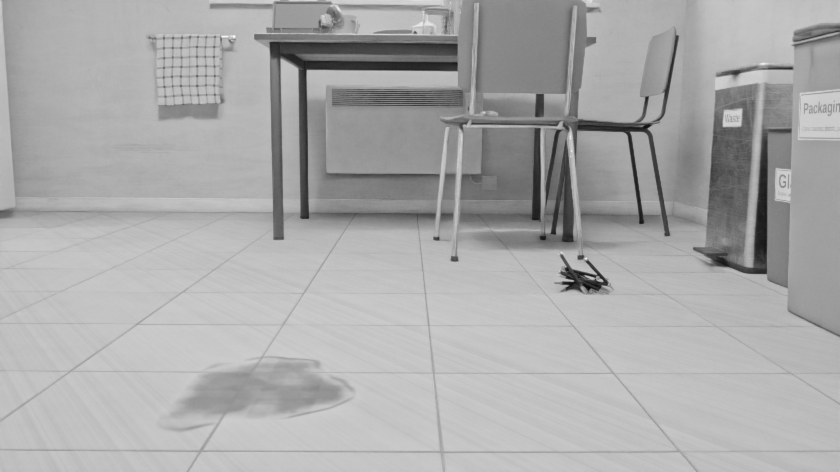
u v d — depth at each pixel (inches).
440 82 138.69
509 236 111.50
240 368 48.18
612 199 142.46
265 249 97.24
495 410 41.25
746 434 38.10
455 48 102.16
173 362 49.32
